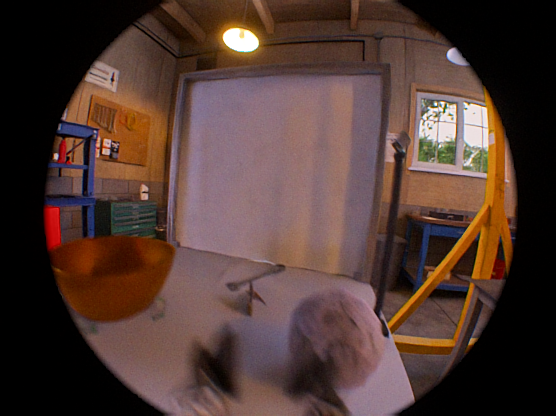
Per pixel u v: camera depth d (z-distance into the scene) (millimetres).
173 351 343
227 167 891
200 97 906
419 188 2529
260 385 297
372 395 281
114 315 357
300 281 714
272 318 487
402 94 2503
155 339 364
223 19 2782
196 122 920
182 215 966
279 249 855
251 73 824
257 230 882
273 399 273
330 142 783
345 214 793
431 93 2473
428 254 2540
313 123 803
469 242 1004
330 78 769
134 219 2442
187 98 928
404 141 412
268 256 876
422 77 2422
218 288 609
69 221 2010
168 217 936
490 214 960
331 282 726
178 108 893
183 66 3257
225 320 460
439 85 2374
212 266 774
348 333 265
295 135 816
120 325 380
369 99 743
